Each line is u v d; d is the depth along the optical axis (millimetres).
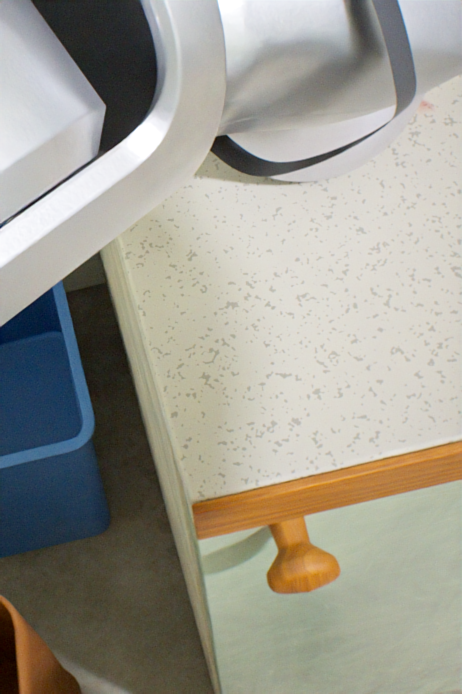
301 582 447
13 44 105
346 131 365
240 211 411
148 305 398
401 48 132
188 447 367
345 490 361
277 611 614
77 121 106
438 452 350
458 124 411
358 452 355
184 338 388
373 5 129
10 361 1399
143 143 117
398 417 358
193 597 819
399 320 375
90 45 141
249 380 375
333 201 405
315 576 445
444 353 366
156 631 1197
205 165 424
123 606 1218
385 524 501
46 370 1382
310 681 837
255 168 160
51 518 1170
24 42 106
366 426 359
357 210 401
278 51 131
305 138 368
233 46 128
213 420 370
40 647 960
